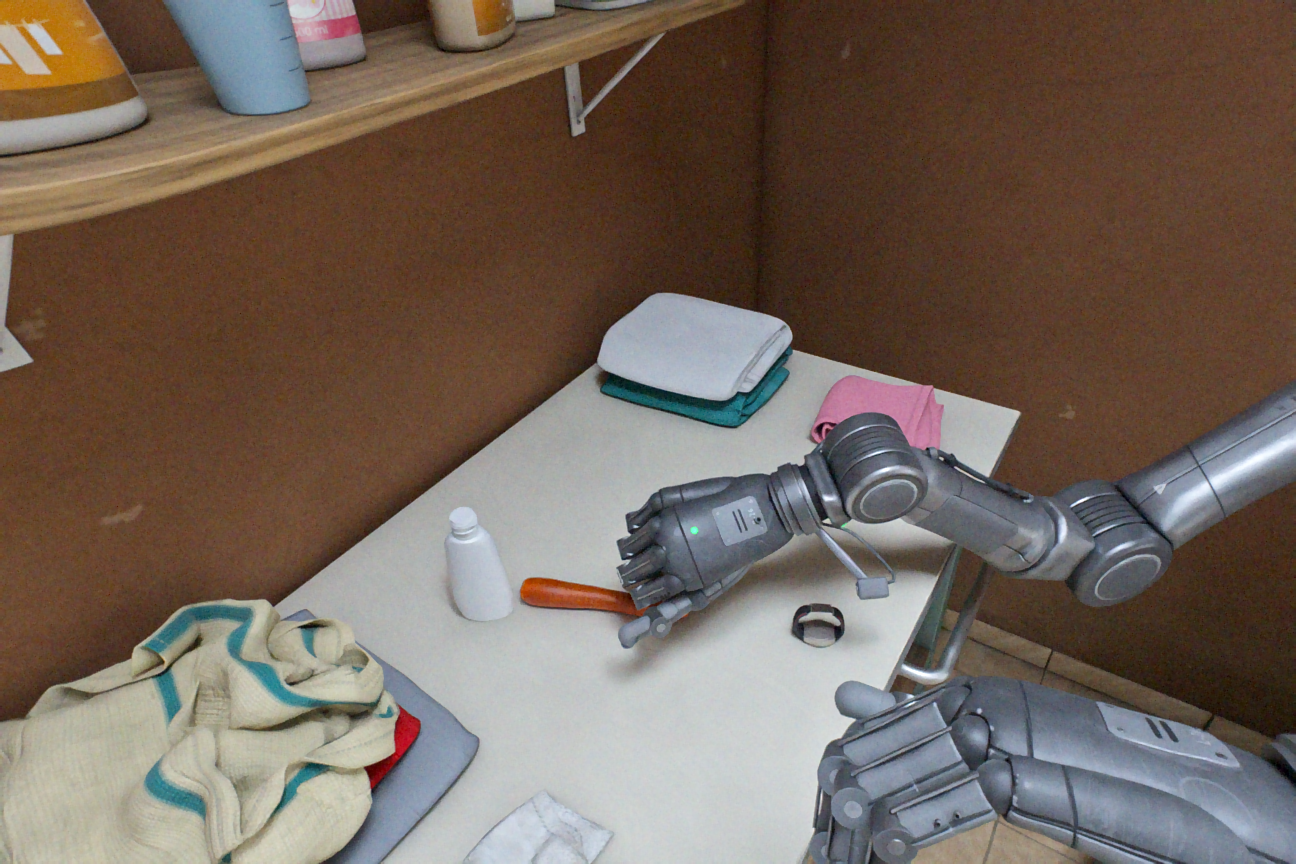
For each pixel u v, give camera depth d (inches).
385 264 32.33
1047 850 57.86
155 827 22.16
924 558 33.51
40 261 22.87
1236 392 49.52
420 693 28.07
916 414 40.27
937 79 48.68
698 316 44.07
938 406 41.36
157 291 25.35
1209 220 45.37
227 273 27.00
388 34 28.26
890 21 48.32
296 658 25.46
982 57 46.78
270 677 23.29
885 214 55.04
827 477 26.59
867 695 15.46
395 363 34.36
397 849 24.48
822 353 64.13
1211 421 51.21
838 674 29.04
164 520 27.85
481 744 27.18
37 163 17.13
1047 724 11.93
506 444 40.44
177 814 22.19
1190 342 49.29
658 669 29.39
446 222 34.36
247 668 23.65
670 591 26.03
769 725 27.47
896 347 60.27
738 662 29.55
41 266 22.92
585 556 34.04
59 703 26.45
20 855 22.29
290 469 31.52
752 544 26.36
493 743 27.20
